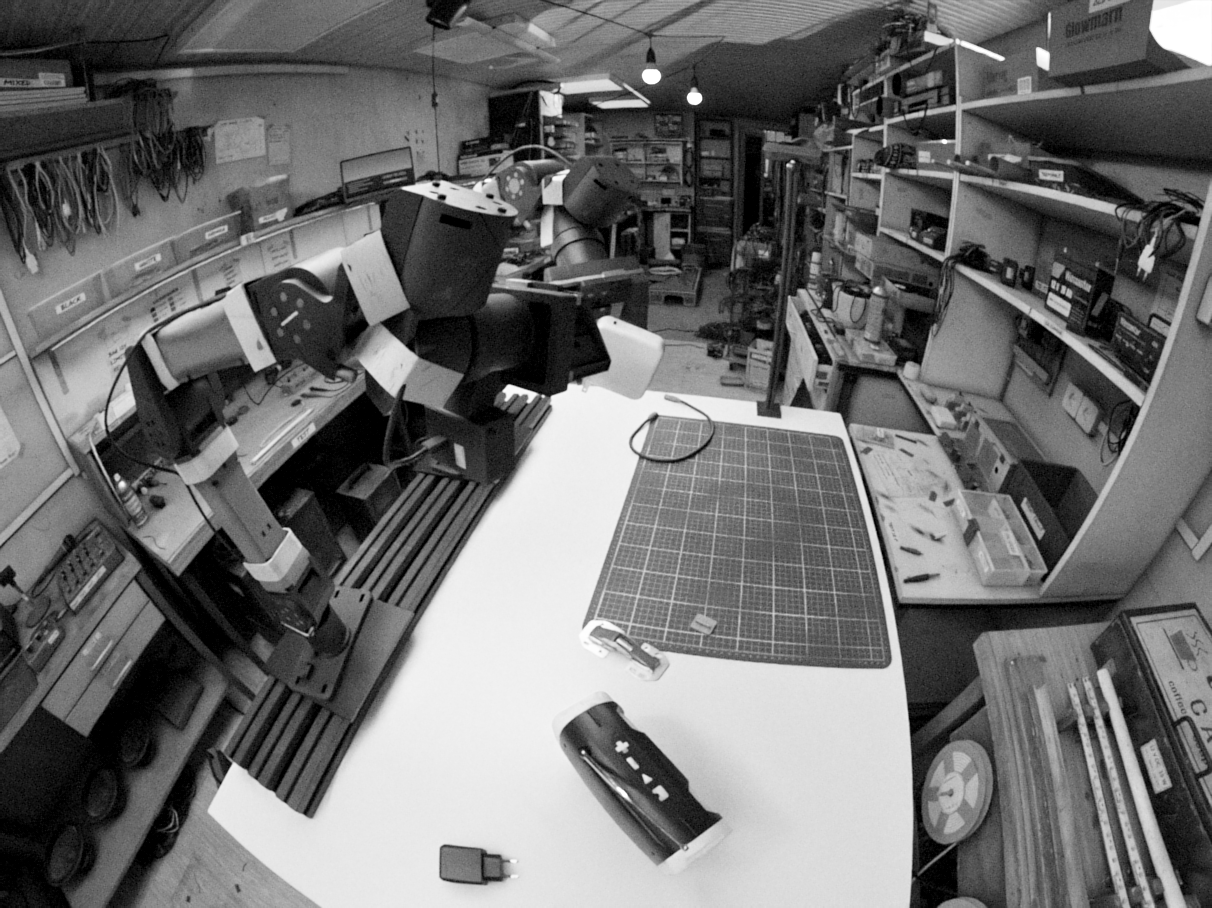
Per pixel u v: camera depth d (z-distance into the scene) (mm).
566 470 909
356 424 2427
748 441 972
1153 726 211
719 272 5858
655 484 863
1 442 429
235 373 1505
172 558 735
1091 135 452
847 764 414
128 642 637
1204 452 320
